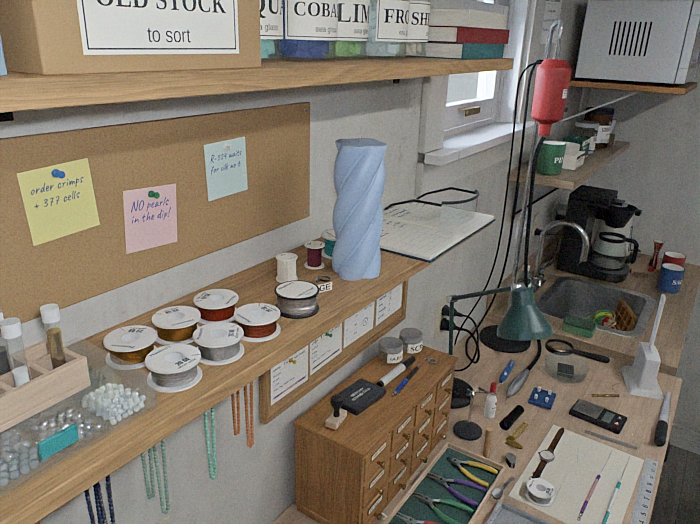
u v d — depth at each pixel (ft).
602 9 6.507
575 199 7.375
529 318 3.897
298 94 2.950
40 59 1.275
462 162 4.823
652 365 5.078
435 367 4.118
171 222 2.404
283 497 3.760
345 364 4.049
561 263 7.720
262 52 2.065
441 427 4.315
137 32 1.445
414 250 3.164
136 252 2.296
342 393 3.696
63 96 1.274
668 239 8.308
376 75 2.314
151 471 2.521
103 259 2.176
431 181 4.398
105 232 2.157
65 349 1.736
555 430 4.638
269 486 3.586
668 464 8.674
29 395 1.568
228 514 3.290
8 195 1.831
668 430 4.703
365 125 3.548
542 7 5.603
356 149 2.578
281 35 2.094
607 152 7.277
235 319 2.245
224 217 2.663
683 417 8.917
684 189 8.012
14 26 1.297
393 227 3.530
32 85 1.214
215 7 1.623
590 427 4.705
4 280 1.883
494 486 4.003
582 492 4.010
